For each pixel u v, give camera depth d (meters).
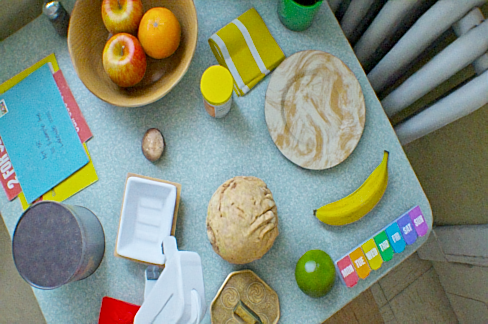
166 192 0.706
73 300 0.719
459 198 1.128
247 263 0.738
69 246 0.606
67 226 0.609
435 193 1.245
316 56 0.764
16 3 0.764
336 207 0.724
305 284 0.676
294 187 0.754
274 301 0.725
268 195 0.666
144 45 0.700
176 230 0.739
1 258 0.978
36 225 0.607
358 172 0.762
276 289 0.735
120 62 0.676
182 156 0.752
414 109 1.157
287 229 0.746
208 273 0.733
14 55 0.758
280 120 0.752
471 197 1.070
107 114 0.754
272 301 0.725
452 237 1.216
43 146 0.736
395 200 0.759
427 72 0.708
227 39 0.750
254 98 0.768
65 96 0.750
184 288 0.504
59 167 0.734
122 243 0.690
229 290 0.724
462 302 1.381
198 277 0.520
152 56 0.715
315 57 0.764
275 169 0.756
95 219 0.718
